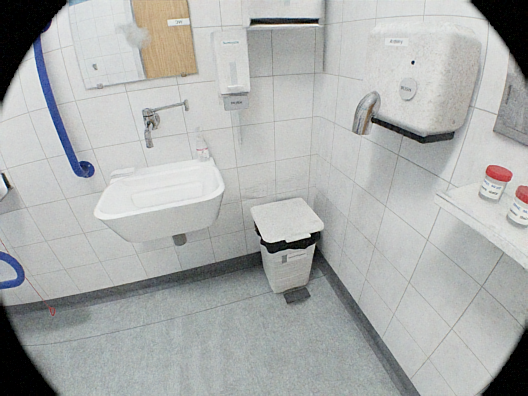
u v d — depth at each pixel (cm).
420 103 49.3
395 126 61.4
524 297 45.2
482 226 39.6
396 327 94.4
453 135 56.1
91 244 118.2
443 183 63.8
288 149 125.5
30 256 110.0
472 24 44.5
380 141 84.6
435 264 71.2
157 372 105.3
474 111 51.1
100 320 127.4
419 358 83.2
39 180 95.0
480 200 45.7
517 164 44.2
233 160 119.4
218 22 87.9
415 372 86.1
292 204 133.4
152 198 102.4
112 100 90.2
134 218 78.9
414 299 82.3
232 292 143.1
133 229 82.2
